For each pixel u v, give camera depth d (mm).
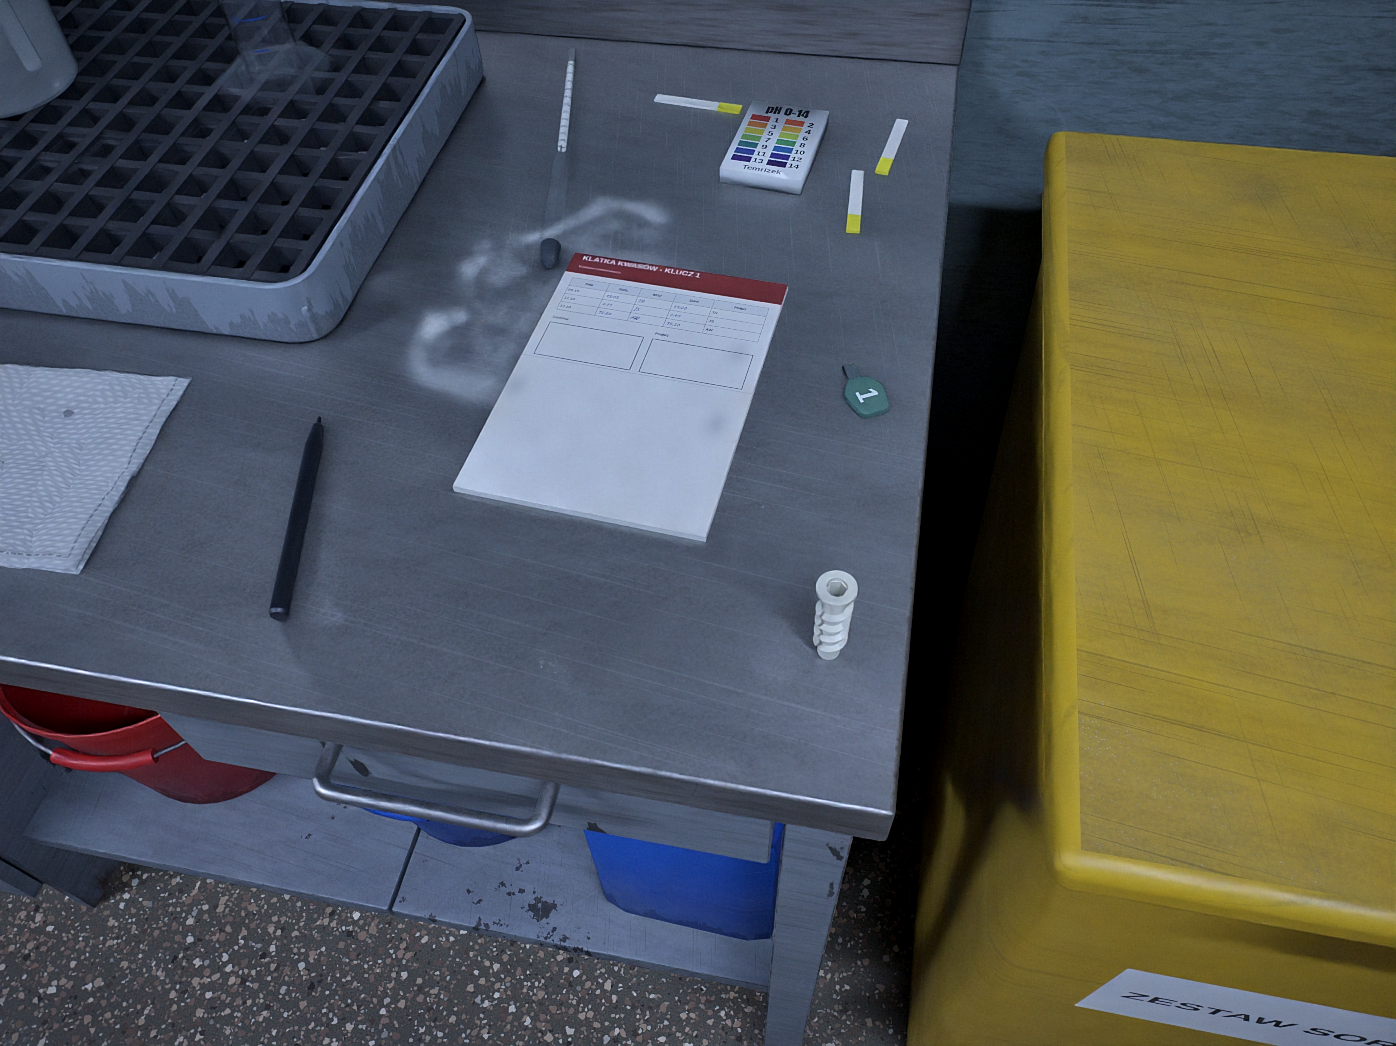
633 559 554
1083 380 581
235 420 625
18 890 1213
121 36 812
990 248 987
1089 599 495
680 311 664
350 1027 1231
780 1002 930
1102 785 439
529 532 567
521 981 1256
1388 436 549
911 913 1289
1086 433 558
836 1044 1203
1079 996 675
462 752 506
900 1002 1228
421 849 1159
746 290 674
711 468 585
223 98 760
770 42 850
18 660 529
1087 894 506
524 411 616
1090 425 561
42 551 564
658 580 545
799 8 823
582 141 789
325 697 510
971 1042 877
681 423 606
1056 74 842
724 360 636
